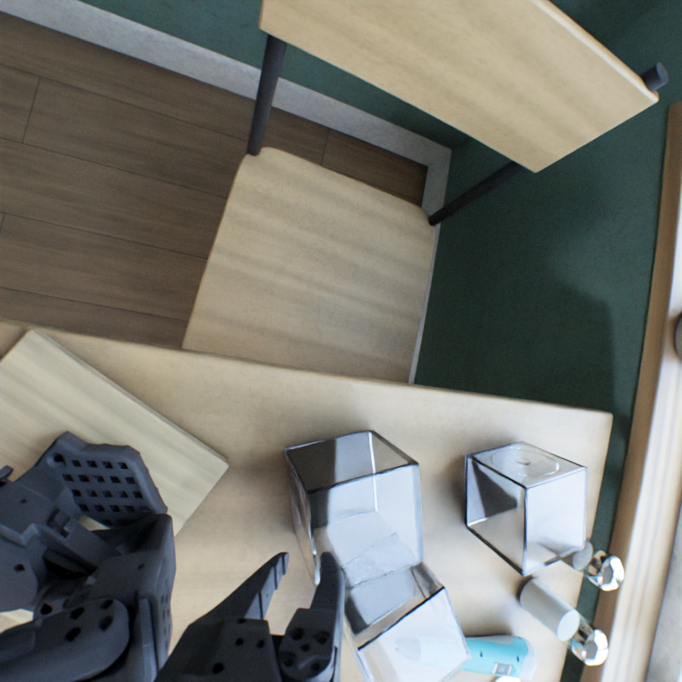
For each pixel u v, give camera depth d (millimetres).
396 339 626
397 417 308
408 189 1138
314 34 319
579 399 538
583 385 536
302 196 562
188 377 250
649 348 407
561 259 617
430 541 325
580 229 589
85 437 217
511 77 323
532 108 351
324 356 581
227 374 259
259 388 267
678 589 406
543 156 414
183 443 238
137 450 227
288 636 120
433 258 1037
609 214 542
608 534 456
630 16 539
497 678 360
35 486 181
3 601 146
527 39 284
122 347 235
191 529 252
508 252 750
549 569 384
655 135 490
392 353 624
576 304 574
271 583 175
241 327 535
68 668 105
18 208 784
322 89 884
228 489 261
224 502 260
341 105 931
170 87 889
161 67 880
